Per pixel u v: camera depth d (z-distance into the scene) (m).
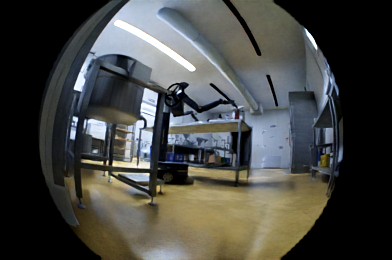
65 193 0.303
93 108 0.797
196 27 2.897
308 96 3.004
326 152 2.048
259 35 2.730
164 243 0.434
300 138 3.085
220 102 1.951
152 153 0.967
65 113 0.353
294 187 1.405
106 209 0.628
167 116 2.121
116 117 1.014
